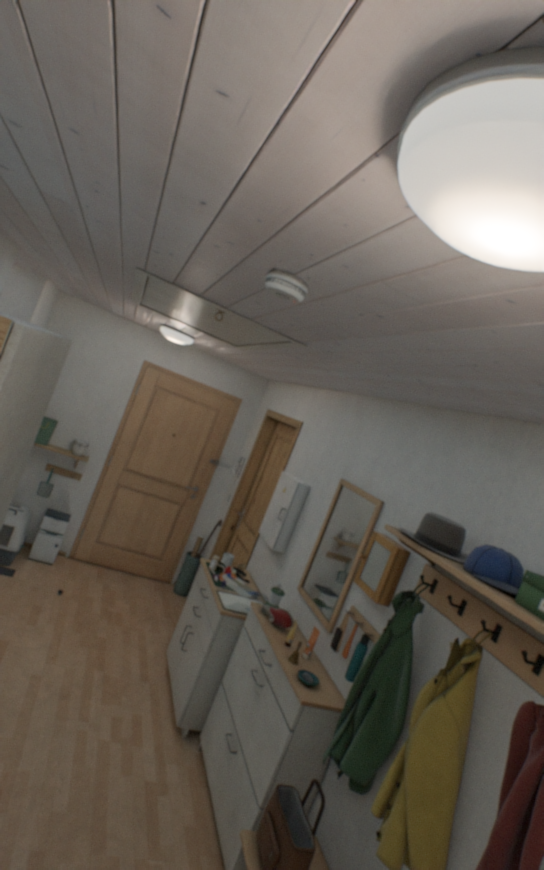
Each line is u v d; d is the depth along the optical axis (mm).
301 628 2888
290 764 2180
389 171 619
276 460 4569
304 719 2169
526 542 1714
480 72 402
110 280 2583
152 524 5092
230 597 3240
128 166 942
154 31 534
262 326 2085
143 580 5079
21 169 1239
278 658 2460
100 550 4975
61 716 2859
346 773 1903
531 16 358
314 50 471
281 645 2587
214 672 3062
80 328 4669
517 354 1137
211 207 982
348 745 1969
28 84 771
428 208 519
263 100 578
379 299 1137
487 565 1567
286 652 2531
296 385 4444
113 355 4787
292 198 801
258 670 2627
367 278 1031
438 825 1538
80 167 1053
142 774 2681
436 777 1568
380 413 2924
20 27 627
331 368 2576
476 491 2010
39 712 2824
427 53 424
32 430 1442
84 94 733
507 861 1310
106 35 574
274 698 2376
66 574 4560
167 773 2755
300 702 2149
